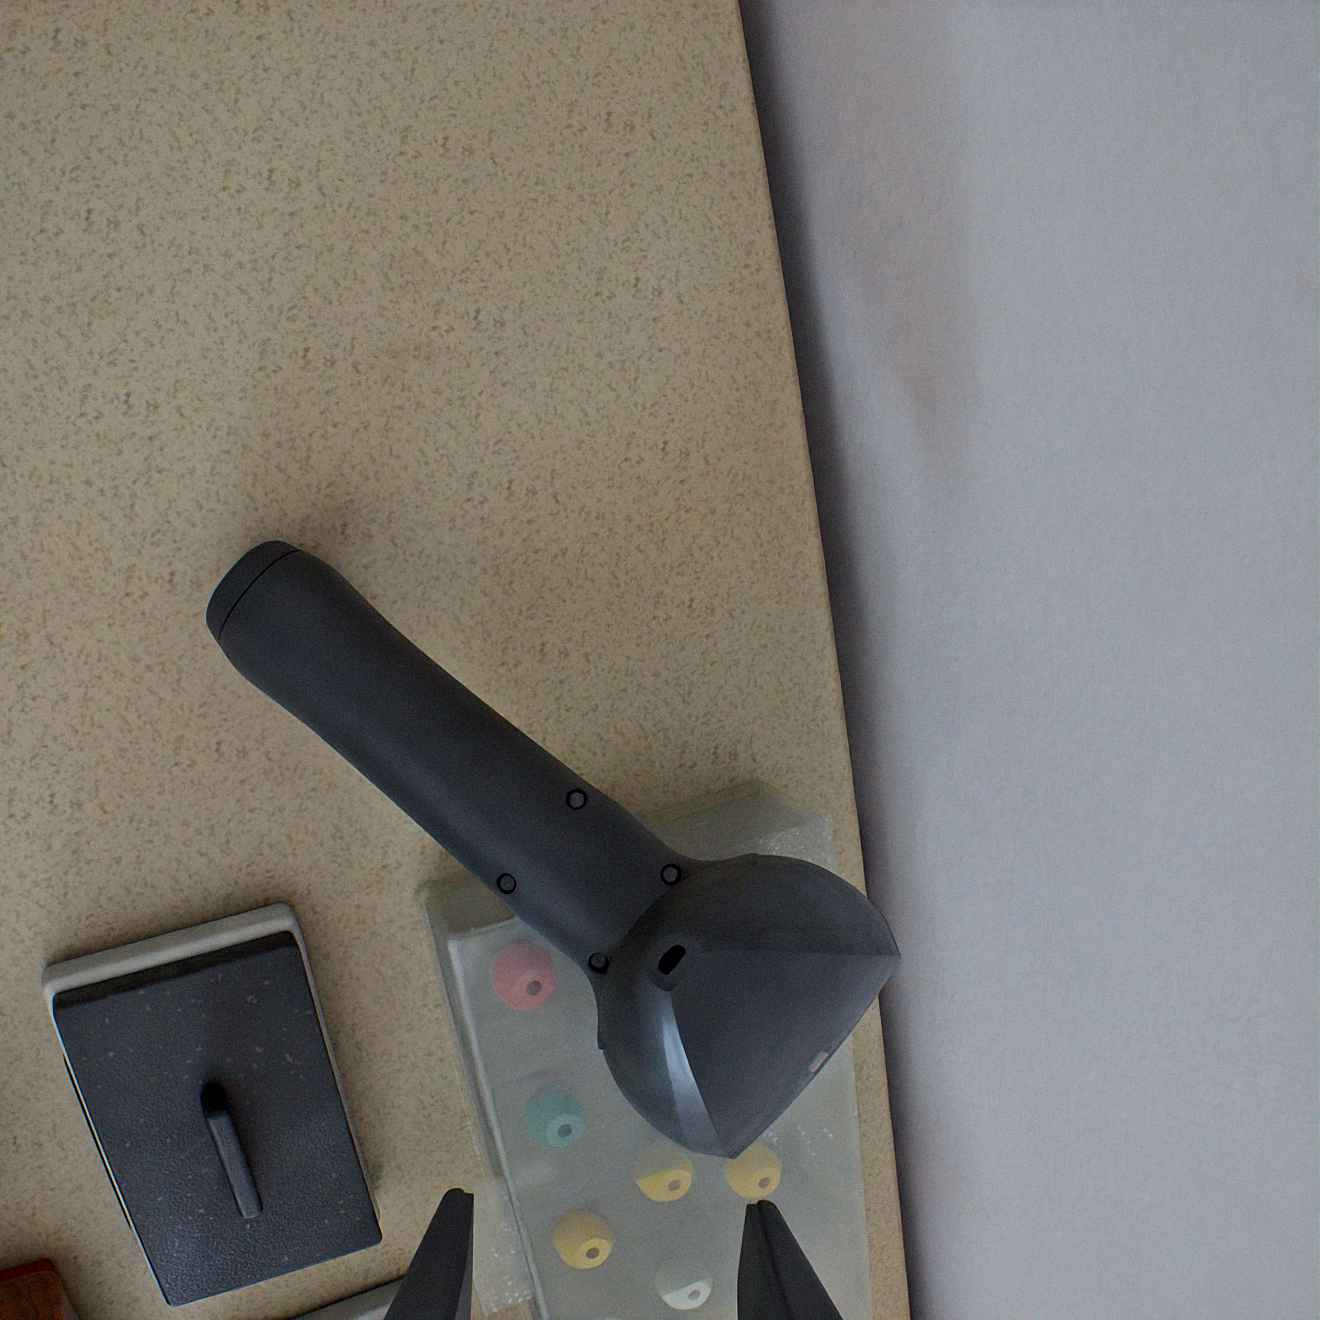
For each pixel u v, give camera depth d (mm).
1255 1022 258
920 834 365
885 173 291
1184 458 236
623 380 302
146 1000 265
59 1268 289
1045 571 284
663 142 292
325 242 265
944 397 298
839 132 301
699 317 306
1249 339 212
